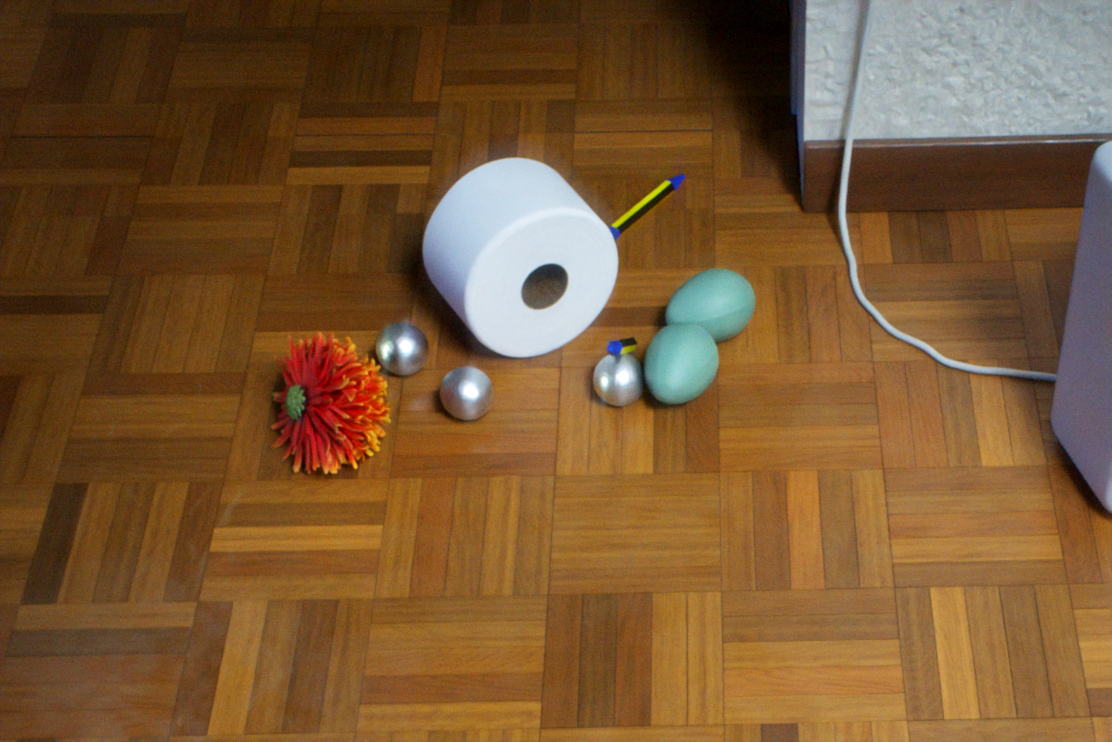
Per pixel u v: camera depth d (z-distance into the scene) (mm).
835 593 1438
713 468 1524
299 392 1487
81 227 1725
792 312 1645
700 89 1855
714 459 1531
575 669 1393
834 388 1583
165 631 1420
